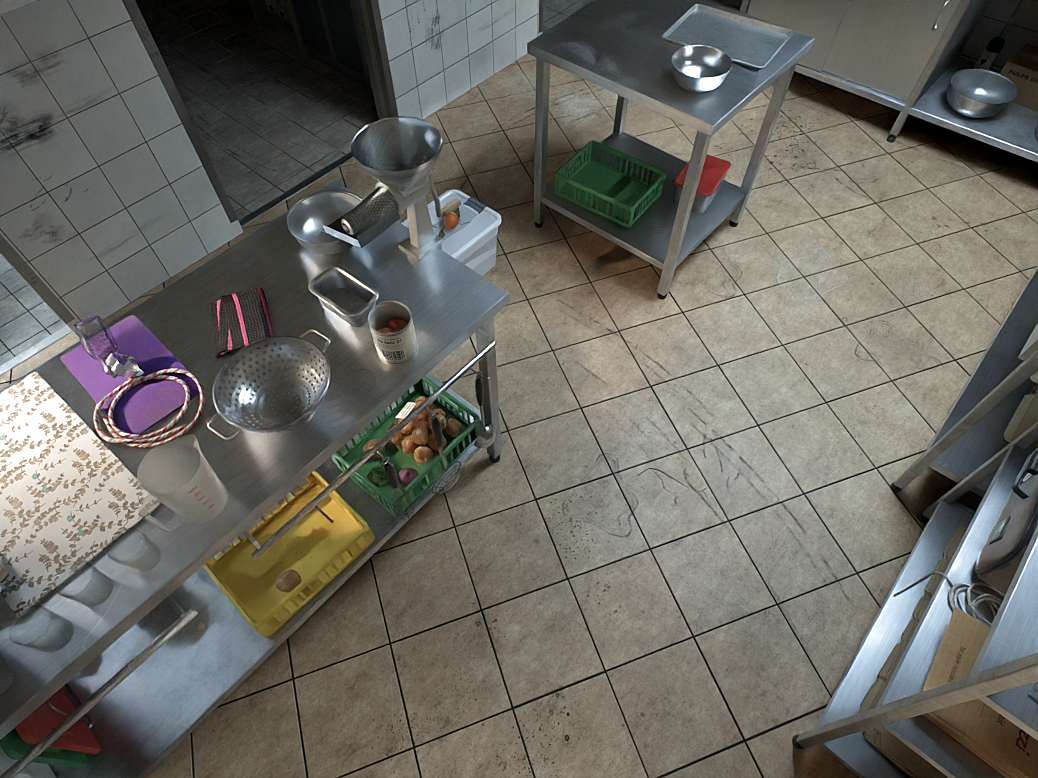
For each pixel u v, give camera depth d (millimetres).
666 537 2230
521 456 2415
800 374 2610
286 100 3751
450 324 1613
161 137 2584
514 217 3163
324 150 3482
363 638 2054
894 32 3147
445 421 2116
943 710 1406
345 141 3525
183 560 1279
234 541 1996
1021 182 3254
